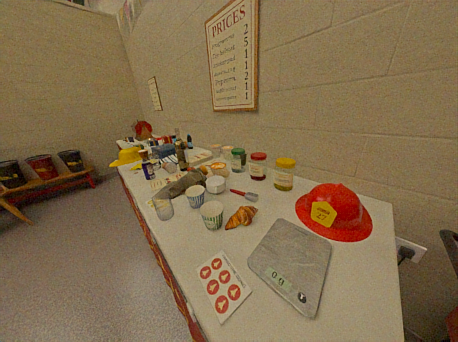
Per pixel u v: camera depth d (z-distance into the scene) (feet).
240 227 1.649
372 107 1.736
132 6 5.313
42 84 6.252
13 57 5.633
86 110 7.379
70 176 6.847
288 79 2.324
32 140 6.407
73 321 2.735
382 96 1.652
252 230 1.599
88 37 6.863
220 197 2.223
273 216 1.778
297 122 2.429
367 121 1.805
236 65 2.901
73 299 3.066
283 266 1.173
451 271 1.679
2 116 5.761
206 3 3.032
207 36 3.224
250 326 0.906
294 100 2.356
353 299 0.997
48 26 6.025
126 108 8.531
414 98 1.496
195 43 3.656
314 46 1.958
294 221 1.682
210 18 3.014
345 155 2.081
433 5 1.273
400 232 1.904
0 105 5.673
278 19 2.167
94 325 2.665
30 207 6.395
